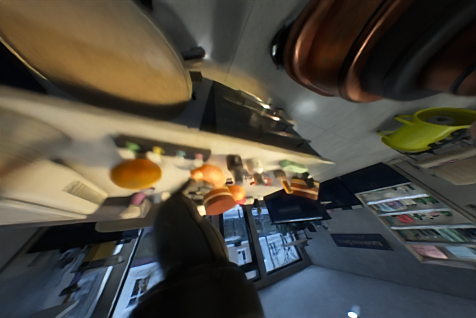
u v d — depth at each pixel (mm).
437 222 1910
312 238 3544
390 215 2289
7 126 101
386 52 269
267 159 265
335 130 1242
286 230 3344
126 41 232
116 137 139
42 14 193
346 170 2655
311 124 1107
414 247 2002
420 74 266
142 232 2522
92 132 140
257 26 502
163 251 72
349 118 1103
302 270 3159
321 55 387
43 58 238
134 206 319
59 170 168
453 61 218
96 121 128
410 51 236
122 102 331
